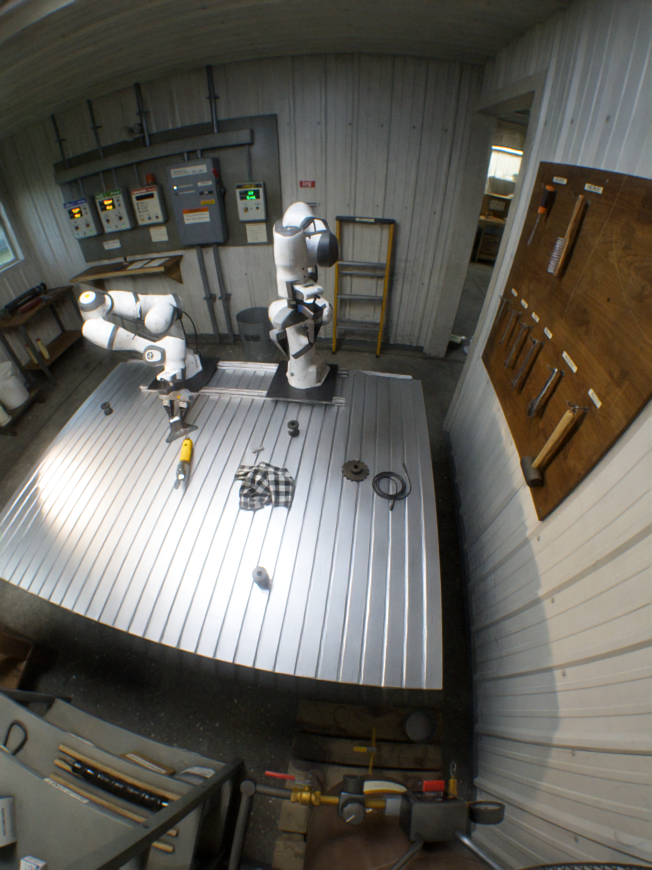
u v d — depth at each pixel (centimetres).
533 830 51.5
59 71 92.6
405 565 93.2
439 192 196.6
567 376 84.5
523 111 213.9
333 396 139.5
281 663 74.1
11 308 232.0
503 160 427.1
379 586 88.0
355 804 37.5
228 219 230.0
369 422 132.9
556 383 90.6
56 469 117.0
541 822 50.9
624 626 52.9
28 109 126.6
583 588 70.6
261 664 73.8
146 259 258.6
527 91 84.1
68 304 307.0
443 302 255.4
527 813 57.5
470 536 161.4
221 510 105.4
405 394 145.2
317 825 56.1
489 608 124.6
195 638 77.6
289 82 150.4
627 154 47.9
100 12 56.5
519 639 96.0
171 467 117.8
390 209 212.9
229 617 82.0
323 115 166.2
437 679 69.9
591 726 51.6
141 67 121.9
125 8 58.9
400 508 105.4
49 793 37.0
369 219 211.9
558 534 86.7
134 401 145.5
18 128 155.9
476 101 139.8
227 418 135.5
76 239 235.6
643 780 31.7
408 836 31.9
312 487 111.6
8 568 86.2
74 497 107.7
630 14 28.0
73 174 191.1
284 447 124.1
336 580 89.5
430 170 185.9
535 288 102.3
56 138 173.5
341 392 148.0
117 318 318.3
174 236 243.2
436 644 76.1
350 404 140.5
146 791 59.9
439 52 118.7
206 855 68.7
